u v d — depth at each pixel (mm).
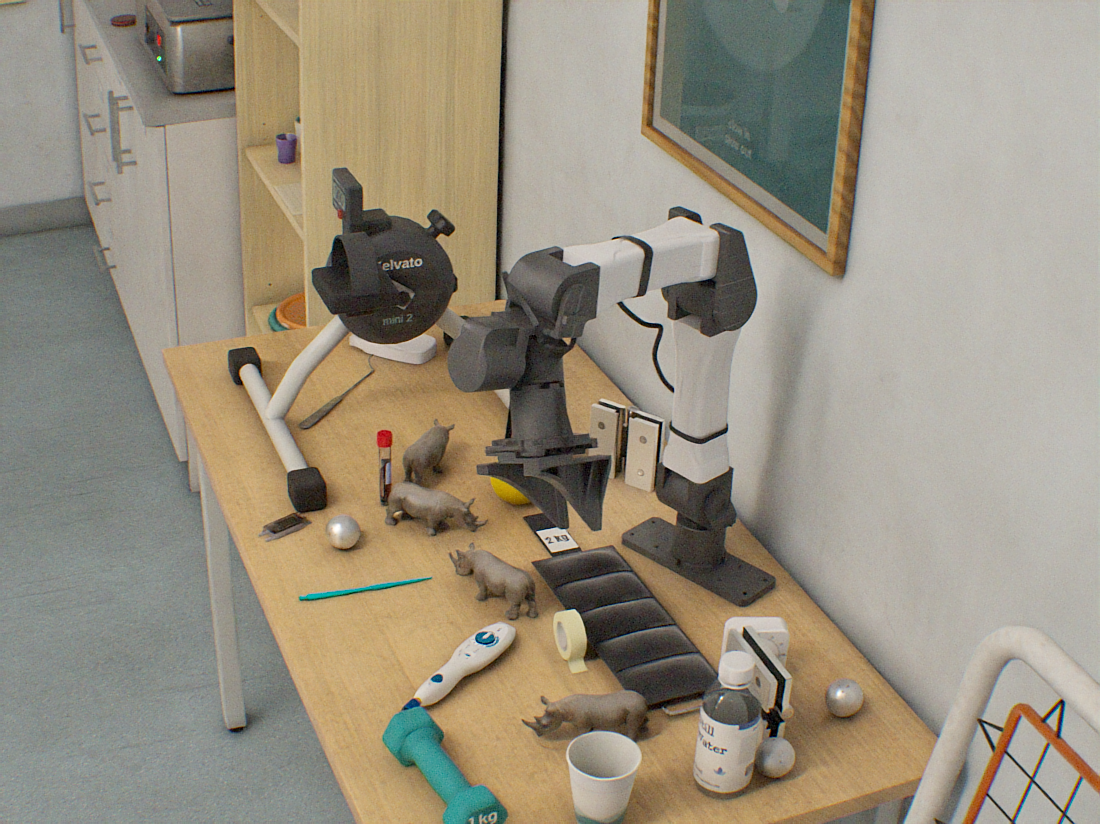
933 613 1696
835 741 1684
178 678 2894
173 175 3118
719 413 1847
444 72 2607
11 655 2921
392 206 2686
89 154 4463
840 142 1693
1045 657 1161
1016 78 1420
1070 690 1132
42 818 2534
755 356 1997
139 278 3649
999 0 1420
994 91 1455
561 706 1651
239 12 2970
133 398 3835
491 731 1687
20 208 4697
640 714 1653
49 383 3889
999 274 1498
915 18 1553
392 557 1972
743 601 1898
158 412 3778
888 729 1703
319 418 2265
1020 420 1502
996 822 1626
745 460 2066
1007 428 1524
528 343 1601
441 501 1993
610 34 2247
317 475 2056
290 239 3235
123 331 4157
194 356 2431
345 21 2500
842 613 1885
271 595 1890
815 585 1938
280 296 3286
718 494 1878
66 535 3295
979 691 1237
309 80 2524
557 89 2463
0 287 4386
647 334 2293
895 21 1587
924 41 1546
